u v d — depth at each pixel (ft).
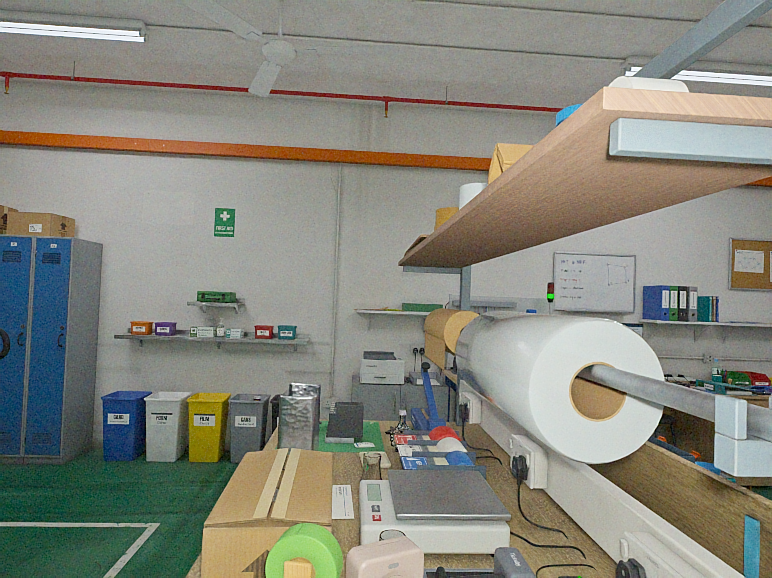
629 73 11.535
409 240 14.647
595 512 2.963
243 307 14.268
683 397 1.543
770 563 2.565
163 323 13.454
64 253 12.545
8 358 12.391
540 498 4.834
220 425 13.084
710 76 11.479
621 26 10.128
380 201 14.616
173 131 14.254
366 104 14.654
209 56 12.053
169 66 12.664
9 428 12.352
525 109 13.340
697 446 13.537
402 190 14.669
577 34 10.485
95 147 13.874
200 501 10.568
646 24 10.025
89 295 13.428
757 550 2.462
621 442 2.153
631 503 2.670
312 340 14.380
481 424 5.592
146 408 12.910
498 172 2.245
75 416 12.970
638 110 1.233
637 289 15.091
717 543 3.017
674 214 15.231
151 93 14.237
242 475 3.135
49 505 10.102
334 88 13.622
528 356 2.205
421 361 14.396
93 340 13.725
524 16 9.903
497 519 3.254
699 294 15.224
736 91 12.897
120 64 12.653
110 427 12.860
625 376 1.887
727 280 15.297
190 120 14.294
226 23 8.382
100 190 14.074
